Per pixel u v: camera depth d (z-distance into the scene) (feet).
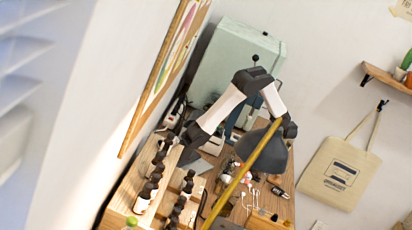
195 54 8.871
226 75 7.801
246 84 6.084
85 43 1.653
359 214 9.558
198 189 5.787
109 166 3.870
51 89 1.688
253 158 3.050
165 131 7.081
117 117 3.147
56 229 2.683
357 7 8.222
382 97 8.701
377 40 8.368
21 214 1.893
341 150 9.033
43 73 1.672
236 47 7.628
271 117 6.894
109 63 2.182
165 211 5.163
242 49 7.627
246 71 6.309
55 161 1.978
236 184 2.870
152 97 4.321
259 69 6.314
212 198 6.059
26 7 1.373
